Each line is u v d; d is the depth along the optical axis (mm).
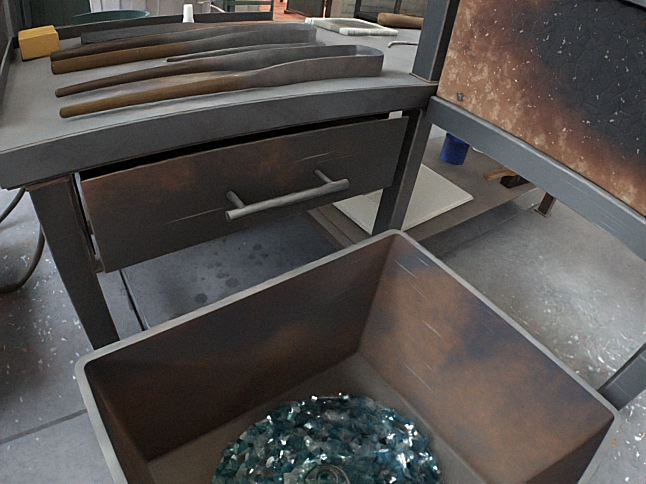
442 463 579
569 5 343
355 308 628
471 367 518
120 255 402
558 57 376
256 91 412
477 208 1033
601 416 364
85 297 409
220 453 559
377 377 704
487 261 1063
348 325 651
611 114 348
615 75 331
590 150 381
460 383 545
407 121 546
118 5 1016
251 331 484
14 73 427
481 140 490
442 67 527
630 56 310
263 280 912
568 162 408
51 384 626
